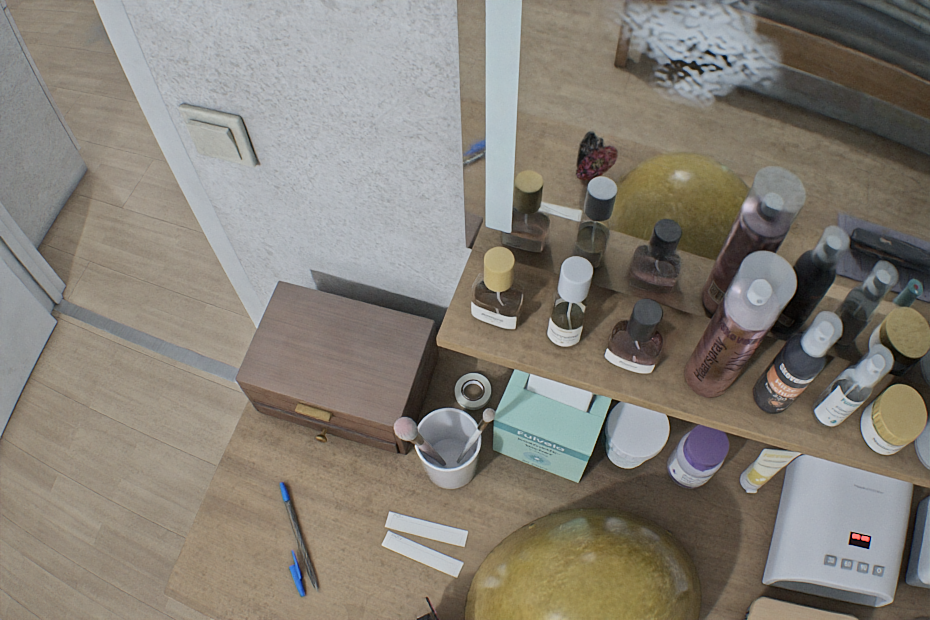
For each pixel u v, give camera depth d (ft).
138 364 6.054
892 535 2.616
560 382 2.476
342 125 2.352
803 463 2.886
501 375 3.290
